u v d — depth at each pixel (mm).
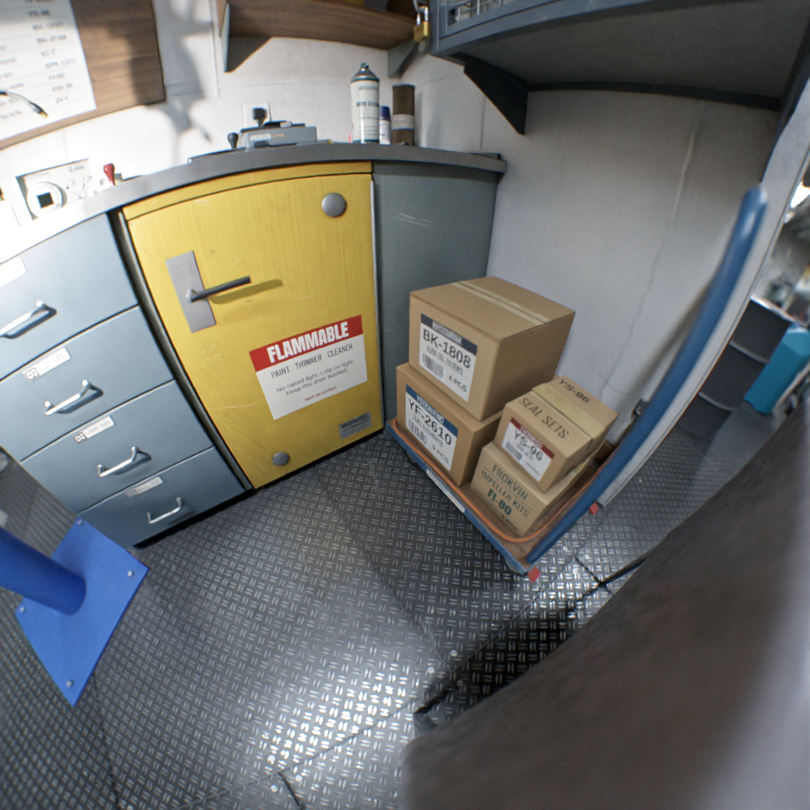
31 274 228
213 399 619
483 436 647
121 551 685
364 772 373
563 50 252
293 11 320
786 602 64
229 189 397
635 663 145
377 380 913
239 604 650
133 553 701
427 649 598
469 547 799
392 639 617
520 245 761
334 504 908
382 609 673
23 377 286
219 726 404
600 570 714
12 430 298
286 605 665
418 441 854
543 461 524
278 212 469
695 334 202
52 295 273
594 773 67
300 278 584
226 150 353
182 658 511
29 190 180
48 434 365
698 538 268
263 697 482
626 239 508
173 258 401
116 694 378
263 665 542
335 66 581
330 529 838
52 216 208
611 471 349
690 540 292
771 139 157
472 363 568
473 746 169
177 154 537
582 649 266
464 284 691
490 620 645
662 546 416
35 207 200
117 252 322
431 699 508
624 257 534
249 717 438
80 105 263
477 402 605
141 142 445
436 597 696
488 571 744
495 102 455
